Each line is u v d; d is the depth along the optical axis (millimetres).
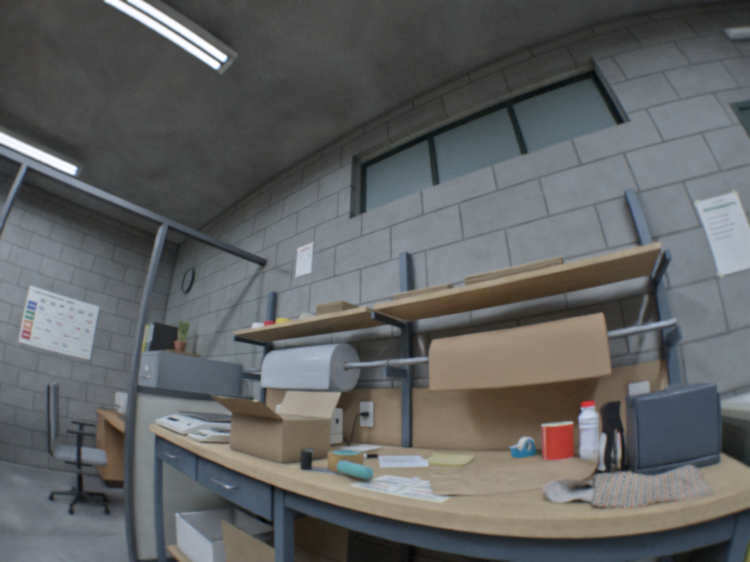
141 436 1463
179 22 1239
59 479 1959
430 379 1126
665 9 988
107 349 2976
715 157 829
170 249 3846
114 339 3066
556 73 1429
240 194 2995
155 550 1278
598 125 1308
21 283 2277
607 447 581
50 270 2575
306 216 2297
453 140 1841
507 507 486
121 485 2361
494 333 1062
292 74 1792
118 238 3294
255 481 859
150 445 1488
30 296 2346
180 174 2647
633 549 316
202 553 1075
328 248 2050
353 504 617
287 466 873
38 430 2109
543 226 1269
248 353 2280
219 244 2143
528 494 542
